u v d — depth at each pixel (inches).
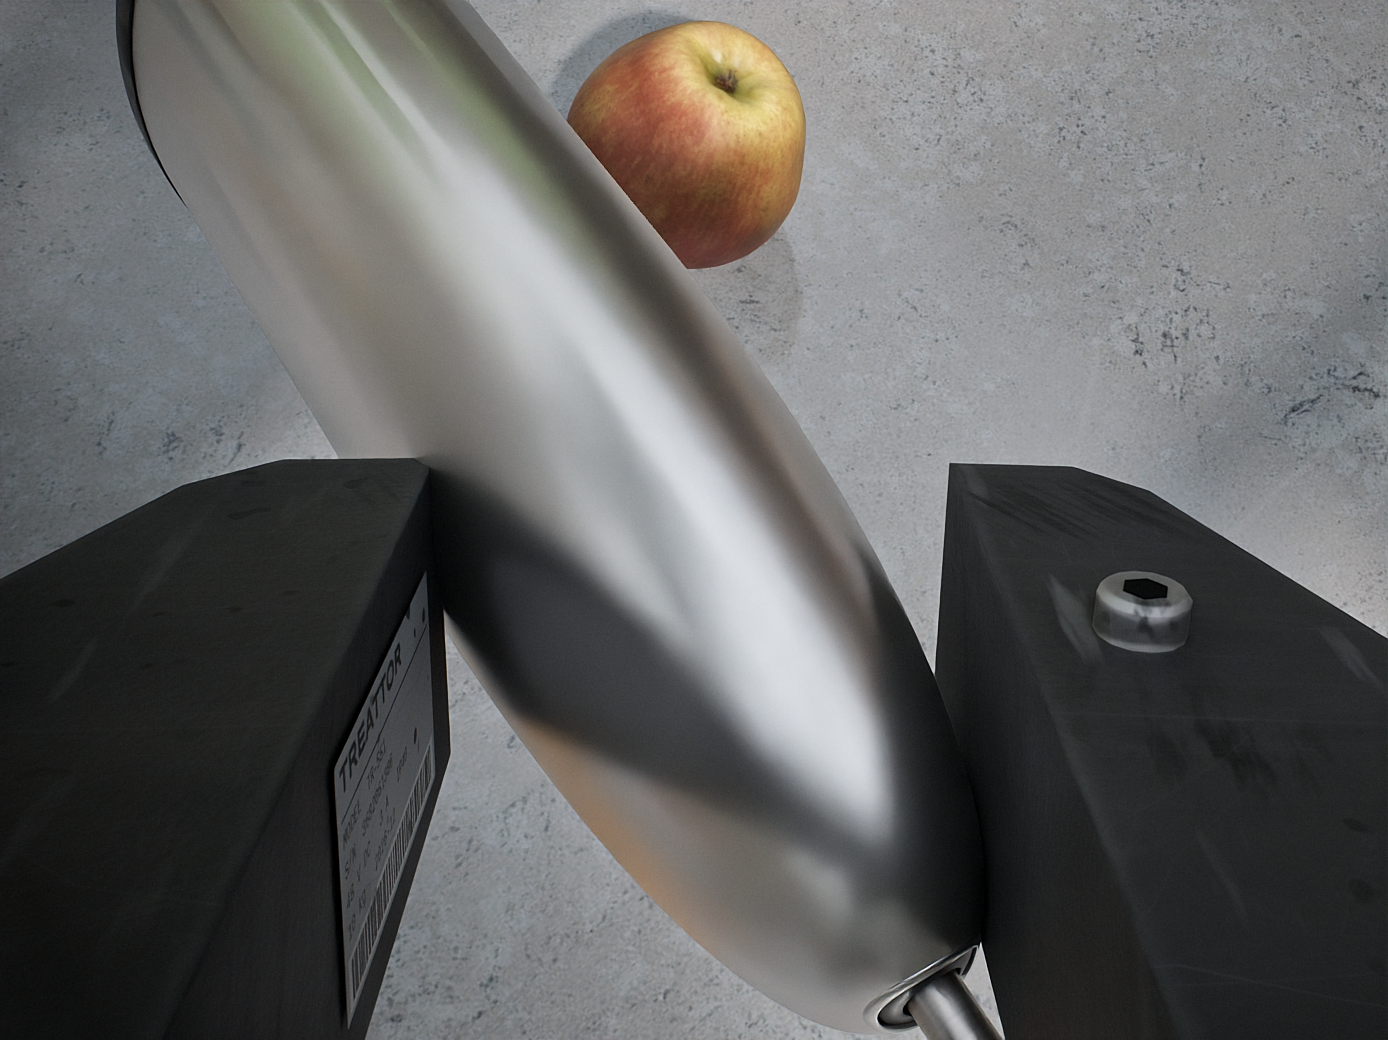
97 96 16.86
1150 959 2.61
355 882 3.47
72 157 16.50
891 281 17.17
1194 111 18.78
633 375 4.12
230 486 4.17
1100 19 19.22
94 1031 2.31
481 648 4.44
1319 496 16.67
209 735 3.05
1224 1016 2.49
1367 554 16.44
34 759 2.95
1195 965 2.60
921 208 17.65
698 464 4.00
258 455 15.33
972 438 16.44
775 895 3.84
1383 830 3.04
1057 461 16.45
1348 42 19.56
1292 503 16.59
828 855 3.76
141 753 2.98
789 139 15.31
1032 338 17.08
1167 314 17.45
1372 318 17.78
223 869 2.67
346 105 4.74
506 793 14.22
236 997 2.66
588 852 14.08
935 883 3.82
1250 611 3.92
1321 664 3.68
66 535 14.76
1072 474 4.72
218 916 2.55
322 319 4.75
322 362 4.82
